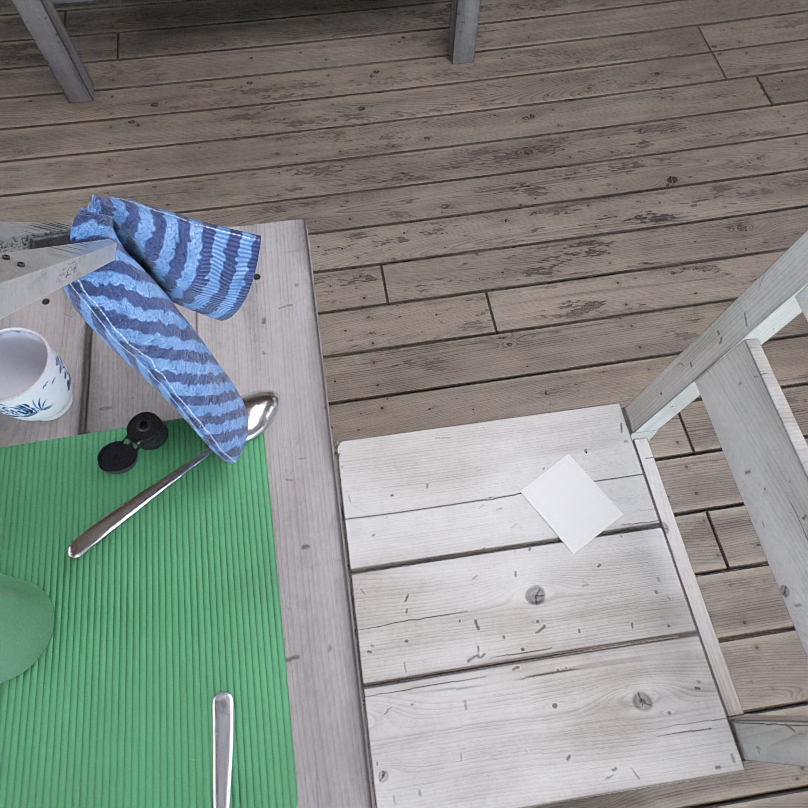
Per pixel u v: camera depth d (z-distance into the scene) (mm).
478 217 1587
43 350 500
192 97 1765
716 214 1591
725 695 726
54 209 1591
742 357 636
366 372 1397
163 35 1872
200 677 431
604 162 1666
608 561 766
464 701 699
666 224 1578
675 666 716
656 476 837
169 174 1644
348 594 460
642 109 1751
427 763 674
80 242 294
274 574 460
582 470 814
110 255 302
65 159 1663
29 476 491
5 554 466
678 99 1767
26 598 412
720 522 1255
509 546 776
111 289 316
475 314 1463
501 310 1469
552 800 661
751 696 1123
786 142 1696
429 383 1385
